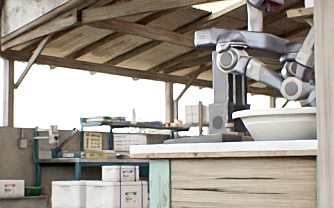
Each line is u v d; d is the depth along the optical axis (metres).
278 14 8.858
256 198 1.799
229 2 8.301
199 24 8.512
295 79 2.828
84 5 7.318
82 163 7.678
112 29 7.654
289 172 1.750
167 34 8.376
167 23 8.445
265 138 1.820
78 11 7.271
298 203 1.732
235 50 2.987
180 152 1.884
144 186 5.966
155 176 1.979
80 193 5.951
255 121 1.817
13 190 7.037
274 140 1.802
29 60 7.795
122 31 7.773
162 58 9.690
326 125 1.494
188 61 9.916
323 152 1.494
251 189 1.809
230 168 1.849
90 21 7.230
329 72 1.497
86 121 8.564
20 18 7.704
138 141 9.406
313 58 2.829
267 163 1.787
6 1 7.828
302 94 2.825
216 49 3.032
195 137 1.984
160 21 8.381
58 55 8.704
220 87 3.269
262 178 1.793
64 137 8.406
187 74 10.598
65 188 6.027
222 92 3.259
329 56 1.499
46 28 7.587
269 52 3.226
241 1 8.193
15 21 7.748
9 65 7.866
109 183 5.726
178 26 8.628
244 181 1.822
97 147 8.808
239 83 3.286
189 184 1.921
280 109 1.737
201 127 9.728
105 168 5.908
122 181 5.857
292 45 3.294
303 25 9.543
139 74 9.581
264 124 1.798
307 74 2.837
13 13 7.764
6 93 7.847
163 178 1.962
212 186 1.878
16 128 7.868
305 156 1.729
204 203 1.889
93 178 8.739
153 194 1.979
